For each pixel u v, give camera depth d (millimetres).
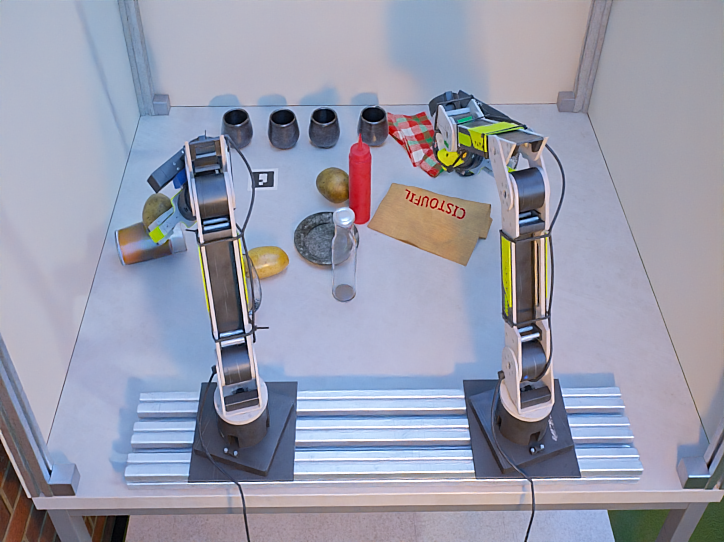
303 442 1356
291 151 1964
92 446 1393
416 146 1953
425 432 1363
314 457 1330
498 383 1305
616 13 1851
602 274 1676
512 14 1939
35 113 1356
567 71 2041
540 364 1262
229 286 1255
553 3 1922
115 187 1835
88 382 1487
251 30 1959
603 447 1375
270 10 1926
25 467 1270
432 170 1895
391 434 1361
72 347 1534
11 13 1259
